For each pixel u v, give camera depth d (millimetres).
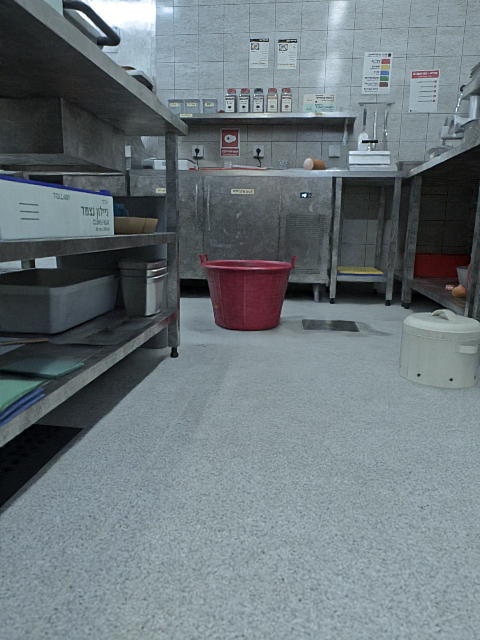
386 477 1011
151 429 1225
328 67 3582
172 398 1446
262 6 3554
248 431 1224
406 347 1666
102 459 1065
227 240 3249
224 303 2359
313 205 3130
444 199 3670
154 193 3246
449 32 3435
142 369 1728
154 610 652
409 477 1013
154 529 825
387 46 3503
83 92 1198
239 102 3533
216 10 3599
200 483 974
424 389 1570
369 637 615
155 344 2006
